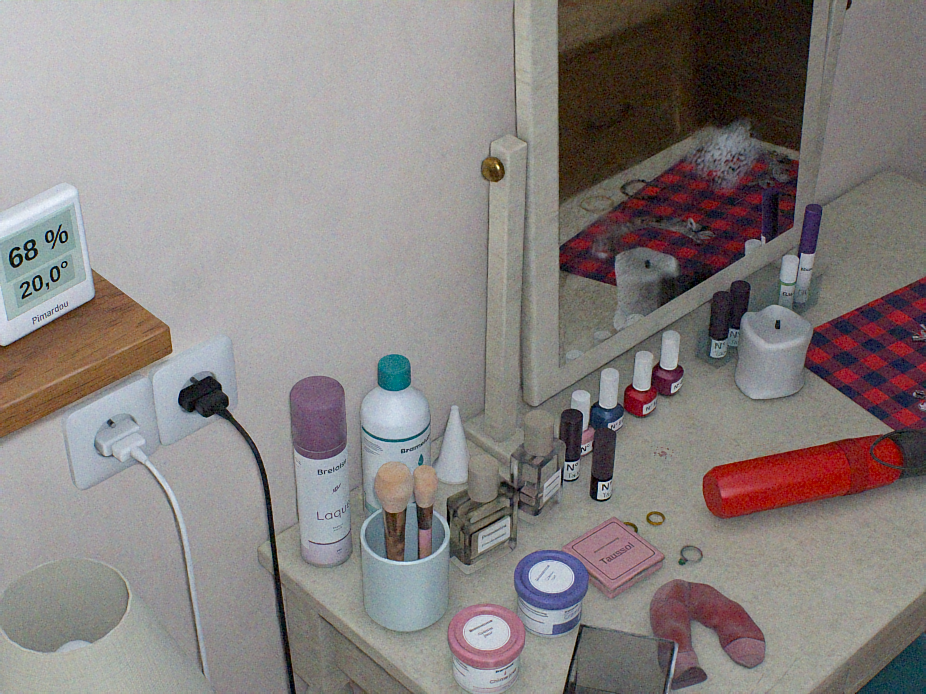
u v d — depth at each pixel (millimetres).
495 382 1492
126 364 983
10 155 1070
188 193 1199
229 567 1438
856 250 1834
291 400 1314
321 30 1220
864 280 1784
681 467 1525
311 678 1506
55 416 1206
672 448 1547
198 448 1336
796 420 1583
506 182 1354
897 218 1890
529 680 1309
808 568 1416
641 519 1466
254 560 1459
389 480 1256
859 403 1602
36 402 945
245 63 1180
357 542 1438
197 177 1198
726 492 1427
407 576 1304
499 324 1448
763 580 1403
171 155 1170
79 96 1088
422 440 1392
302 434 1323
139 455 1224
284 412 1394
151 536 1345
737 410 1595
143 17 1096
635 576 1385
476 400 1597
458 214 1441
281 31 1191
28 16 1032
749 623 1347
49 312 989
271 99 1215
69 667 1082
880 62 1875
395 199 1370
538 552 1361
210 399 1275
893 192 1938
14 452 1193
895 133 1986
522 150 1346
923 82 1977
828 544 1441
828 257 1821
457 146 1397
